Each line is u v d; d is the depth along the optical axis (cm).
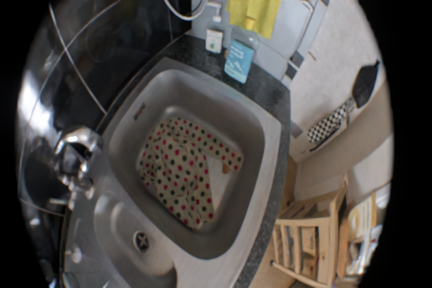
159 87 38.4
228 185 39.8
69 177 11.9
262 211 21.3
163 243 18.5
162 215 27.2
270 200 22.6
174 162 36.5
